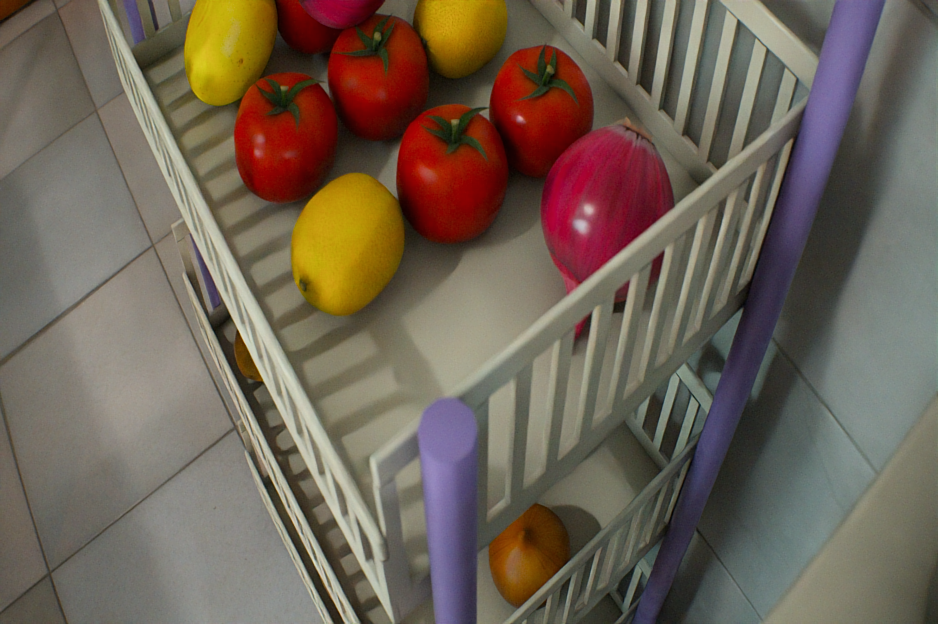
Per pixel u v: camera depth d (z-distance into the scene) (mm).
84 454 1119
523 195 531
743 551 725
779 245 435
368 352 478
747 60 496
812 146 386
